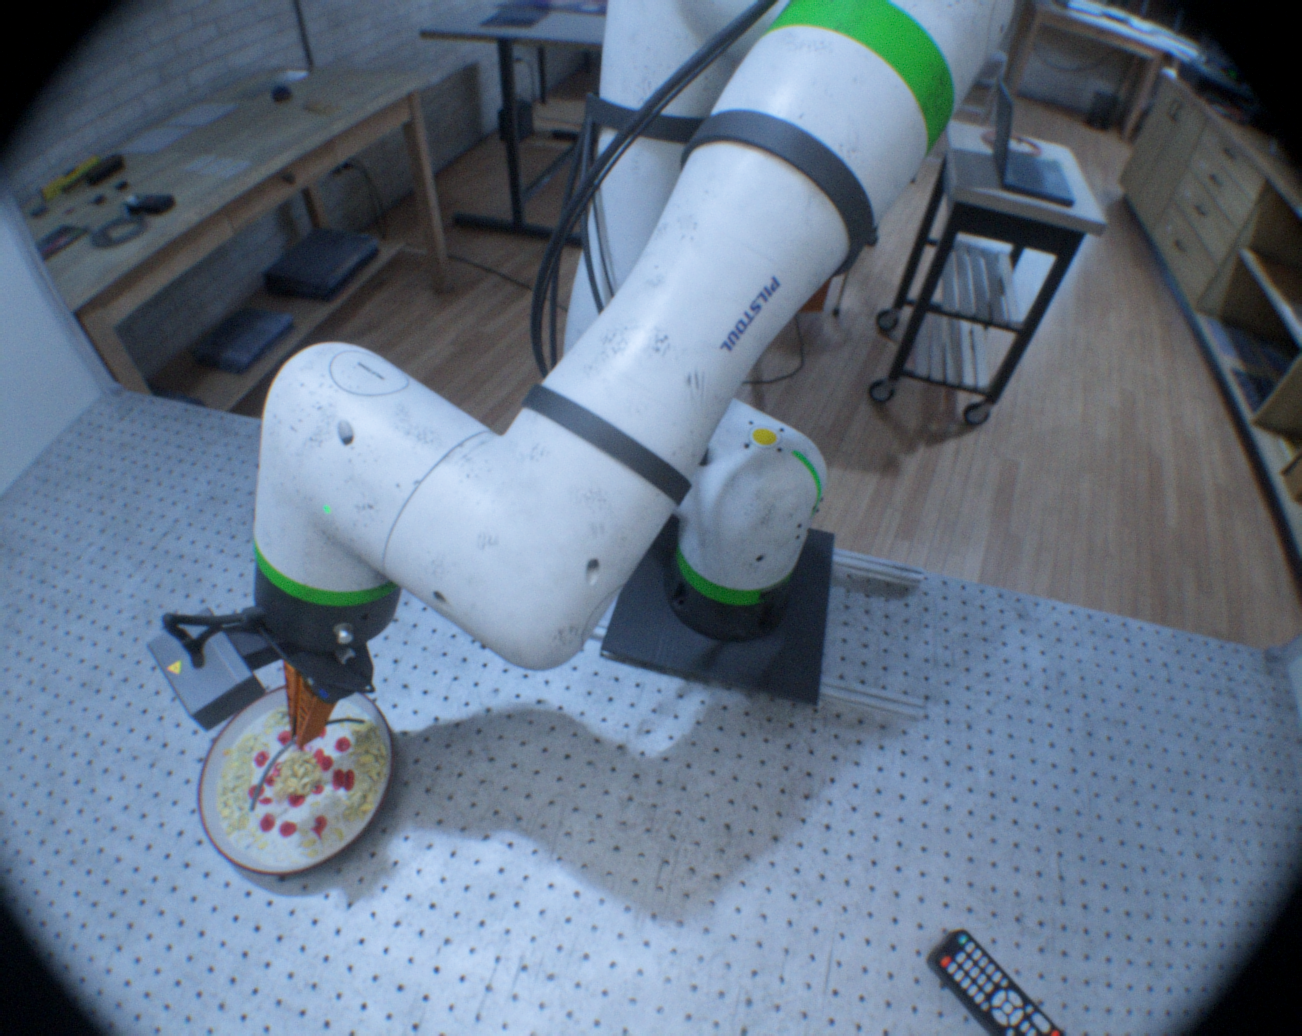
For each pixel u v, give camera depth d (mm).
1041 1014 516
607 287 578
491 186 3586
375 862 603
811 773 680
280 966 537
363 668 486
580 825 637
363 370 352
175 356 2212
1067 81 5366
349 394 338
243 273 2553
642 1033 525
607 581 342
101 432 958
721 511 603
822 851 640
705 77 467
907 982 554
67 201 1556
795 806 657
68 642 725
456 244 3145
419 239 3169
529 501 321
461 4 3378
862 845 634
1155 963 553
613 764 678
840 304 2831
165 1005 501
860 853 629
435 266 2758
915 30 315
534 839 626
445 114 3588
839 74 313
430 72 3329
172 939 539
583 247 528
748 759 687
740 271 329
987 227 1902
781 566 661
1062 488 2256
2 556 798
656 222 541
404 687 728
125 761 642
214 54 2065
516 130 2826
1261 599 1973
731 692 735
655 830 637
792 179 320
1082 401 2590
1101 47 5039
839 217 335
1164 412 2586
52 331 894
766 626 748
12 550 810
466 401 2402
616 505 326
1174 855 623
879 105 317
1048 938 576
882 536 2076
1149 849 629
